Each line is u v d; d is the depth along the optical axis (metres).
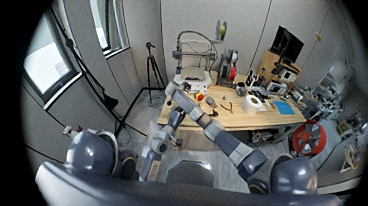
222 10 0.648
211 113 0.660
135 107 1.551
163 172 0.884
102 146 0.090
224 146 0.289
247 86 1.005
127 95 1.379
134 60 1.407
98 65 0.660
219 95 0.818
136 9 0.747
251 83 0.888
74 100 0.398
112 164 0.095
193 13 0.687
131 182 0.073
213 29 0.822
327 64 0.687
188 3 0.600
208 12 0.677
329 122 1.653
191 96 0.775
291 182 0.065
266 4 0.488
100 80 0.740
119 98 1.166
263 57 0.944
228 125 0.595
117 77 1.062
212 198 0.057
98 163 0.071
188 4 0.609
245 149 0.219
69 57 0.302
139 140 1.122
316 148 0.550
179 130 1.264
